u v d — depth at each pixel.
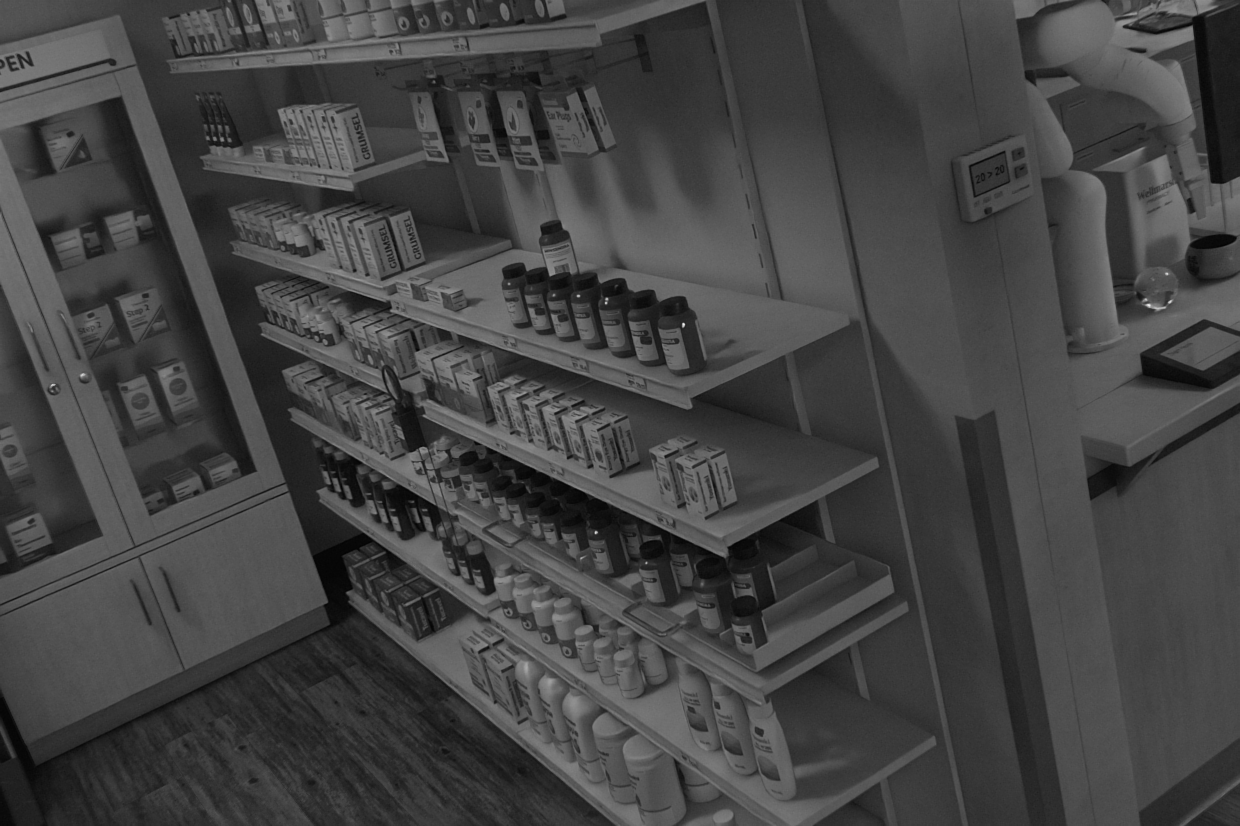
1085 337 2.585
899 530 2.335
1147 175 2.822
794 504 2.202
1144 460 2.391
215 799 3.659
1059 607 2.253
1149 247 2.859
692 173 2.456
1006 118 2.026
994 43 1.992
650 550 2.460
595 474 2.483
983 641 2.278
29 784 2.466
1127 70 2.515
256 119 4.401
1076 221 2.503
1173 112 2.563
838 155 2.123
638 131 2.554
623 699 2.787
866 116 2.036
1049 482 2.194
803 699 2.639
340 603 4.572
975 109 1.993
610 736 2.944
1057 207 2.512
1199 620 2.655
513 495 2.907
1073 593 2.264
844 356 2.281
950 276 2.019
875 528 2.393
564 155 2.436
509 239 3.201
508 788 3.392
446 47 2.312
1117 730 2.376
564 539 2.729
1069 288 2.565
